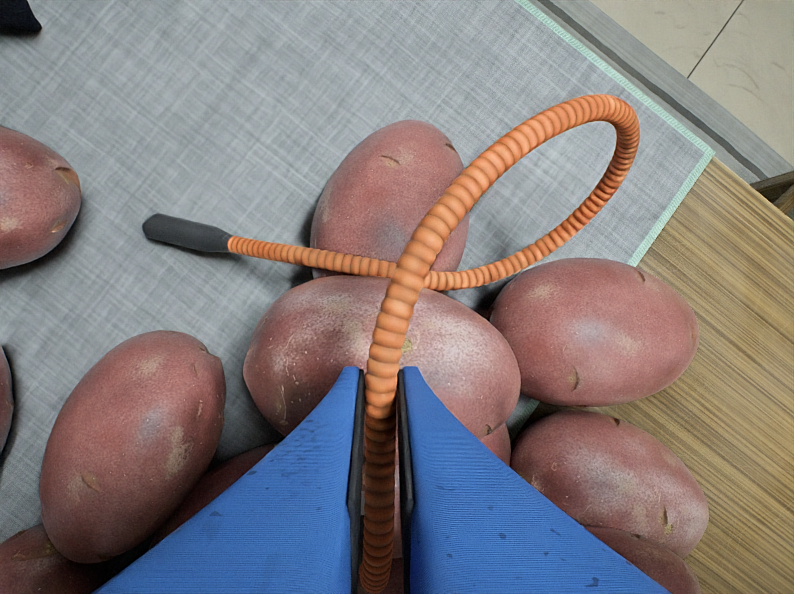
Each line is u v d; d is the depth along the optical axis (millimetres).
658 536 223
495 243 273
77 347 255
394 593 205
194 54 264
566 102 145
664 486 227
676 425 279
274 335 184
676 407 280
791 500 283
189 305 260
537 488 225
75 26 260
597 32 1078
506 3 278
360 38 271
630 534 202
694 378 281
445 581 70
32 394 253
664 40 1095
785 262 287
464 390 170
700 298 283
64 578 208
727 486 281
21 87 257
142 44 262
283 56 268
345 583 77
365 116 270
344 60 270
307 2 269
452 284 213
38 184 208
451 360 171
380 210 213
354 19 271
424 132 236
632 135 175
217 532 77
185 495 218
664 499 225
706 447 280
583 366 218
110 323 257
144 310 258
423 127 239
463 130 274
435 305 182
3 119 256
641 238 280
